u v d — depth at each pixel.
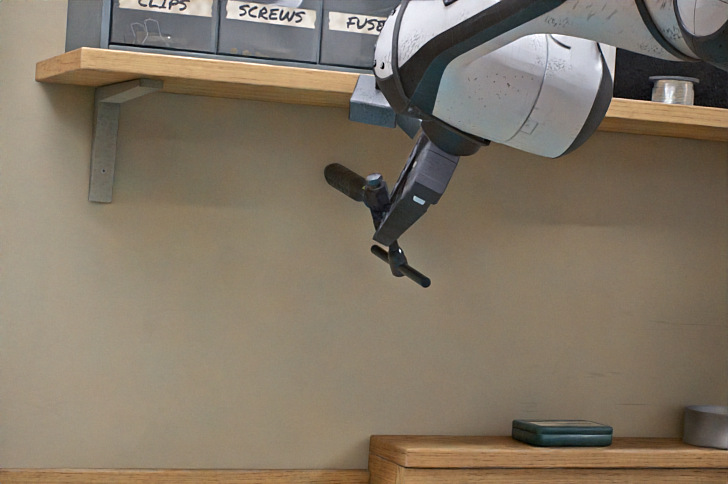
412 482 1.654
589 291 1.831
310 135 1.705
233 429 1.686
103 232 1.630
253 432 1.694
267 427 1.699
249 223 1.684
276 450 1.704
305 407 1.714
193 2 1.480
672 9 1.051
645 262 1.855
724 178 1.889
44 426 1.616
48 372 1.615
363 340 1.735
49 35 1.603
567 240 1.818
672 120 1.616
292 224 1.701
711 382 1.893
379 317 1.740
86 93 1.618
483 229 1.780
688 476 1.772
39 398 1.613
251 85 1.467
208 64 1.443
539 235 1.805
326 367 1.721
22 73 1.595
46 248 1.610
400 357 1.751
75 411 1.626
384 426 1.747
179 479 1.653
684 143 1.868
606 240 1.836
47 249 1.610
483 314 1.784
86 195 1.622
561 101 1.257
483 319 1.784
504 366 1.796
